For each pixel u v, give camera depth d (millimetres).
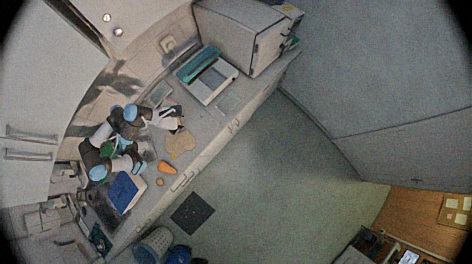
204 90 714
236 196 1553
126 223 660
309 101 1456
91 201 668
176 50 711
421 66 232
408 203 947
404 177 738
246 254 1427
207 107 773
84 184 500
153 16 271
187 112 769
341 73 829
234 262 1405
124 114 347
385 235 1020
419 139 451
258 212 1522
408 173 668
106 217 721
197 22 605
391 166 881
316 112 1501
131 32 257
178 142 740
